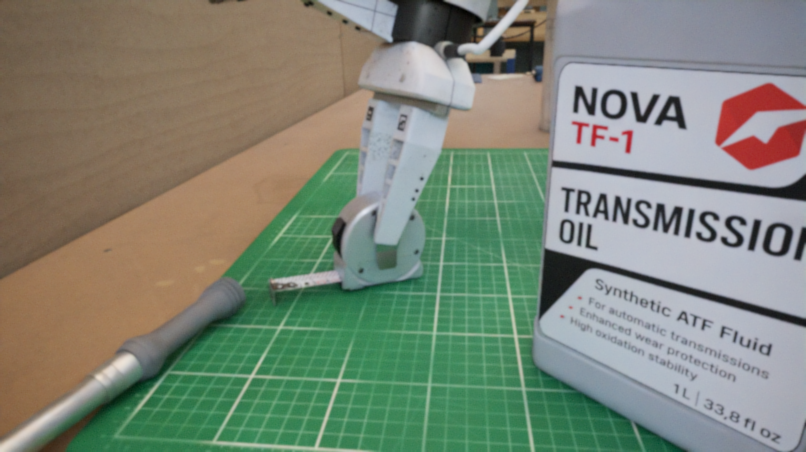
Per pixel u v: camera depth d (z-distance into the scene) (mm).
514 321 349
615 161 230
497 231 489
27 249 472
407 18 337
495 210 539
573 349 275
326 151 798
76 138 518
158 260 458
